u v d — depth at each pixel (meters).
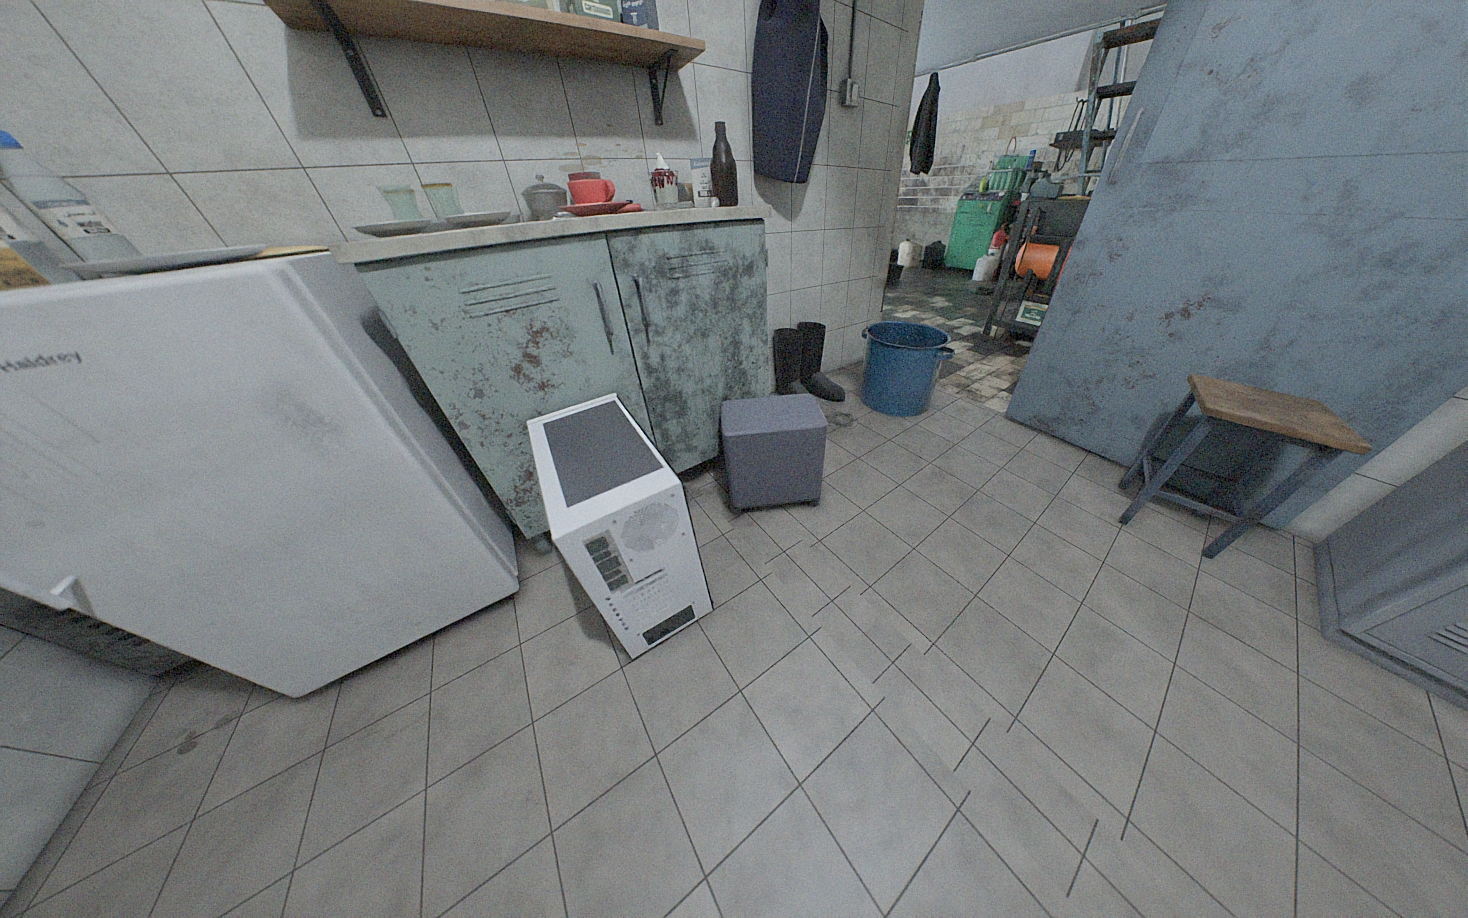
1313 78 0.646
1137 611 0.787
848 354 2.029
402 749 0.611
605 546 0.560
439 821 0.529
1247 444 0.938
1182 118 0.816
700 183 0.922
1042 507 1.091
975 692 0.677
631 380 0.899
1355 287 0.701
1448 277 0.605
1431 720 0.556
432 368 0.629
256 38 0.527
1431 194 0.590
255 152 0.583
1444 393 0.651
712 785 0.577
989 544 0.984
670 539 0.641
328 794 0.551
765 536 1.051
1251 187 0.771
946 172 5.006
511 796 0.560
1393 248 0.644
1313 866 0.436
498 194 0.836
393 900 0.454
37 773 0.500
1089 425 1.279
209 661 0.526
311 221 0.667
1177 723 0.598
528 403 0.770
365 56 0.608
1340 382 0.763
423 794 0.558
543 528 0.939
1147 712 0.618
